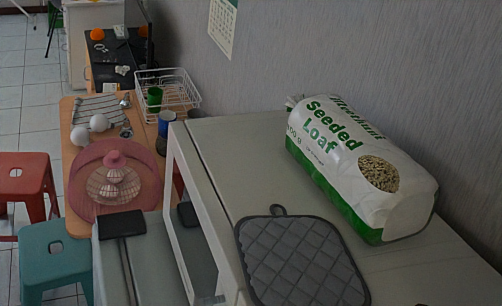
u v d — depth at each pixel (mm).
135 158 1756
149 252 881
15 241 2041
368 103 948
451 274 578
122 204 1448
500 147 670
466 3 707
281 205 660
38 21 4613
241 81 1586
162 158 1771
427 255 599
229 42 1670
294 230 614
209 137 804
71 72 3415
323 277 551
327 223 629
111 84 2567
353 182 606
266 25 1376
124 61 2820
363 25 949
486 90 683
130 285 833
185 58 2249
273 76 1352
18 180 2015
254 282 543
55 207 2363
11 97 3363
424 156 807
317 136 680
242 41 1556
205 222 659
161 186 1637
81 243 1730
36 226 1792
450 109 748
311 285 540
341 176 628
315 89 1139
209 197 680
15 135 2970
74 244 1725
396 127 872
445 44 750
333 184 646
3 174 2045
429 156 796
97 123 1857
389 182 571
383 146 625
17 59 3884
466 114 719
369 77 941
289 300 522
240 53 1579
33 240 1733
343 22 1014
